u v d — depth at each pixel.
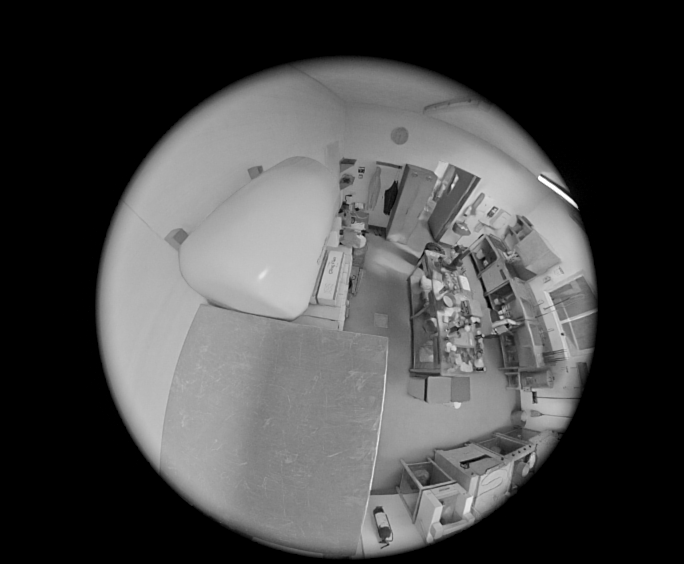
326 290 0.656
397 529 0.617
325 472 0.213
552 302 1.466
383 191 2.583
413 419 1.788
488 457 1.016
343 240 1.563
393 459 1.513
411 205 2.405
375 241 3.358
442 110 0.536
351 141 1.733
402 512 0.845
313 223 0.358
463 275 1.916
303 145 0.712
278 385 0.292
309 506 0.168
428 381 1.505
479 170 1.576
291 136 0.552
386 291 2.738
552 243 1.340
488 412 1.749
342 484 0.200
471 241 3.122
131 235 0.124
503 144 0.759
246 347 0.323
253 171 0.405
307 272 0.346
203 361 0.292
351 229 1.541
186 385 0.255
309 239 0.344
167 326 0.252
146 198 0.128
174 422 0.202
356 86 0.542
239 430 0.234
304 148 0.741
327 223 0.448
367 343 0.348
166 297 0.244
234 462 0.195
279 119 0.401
